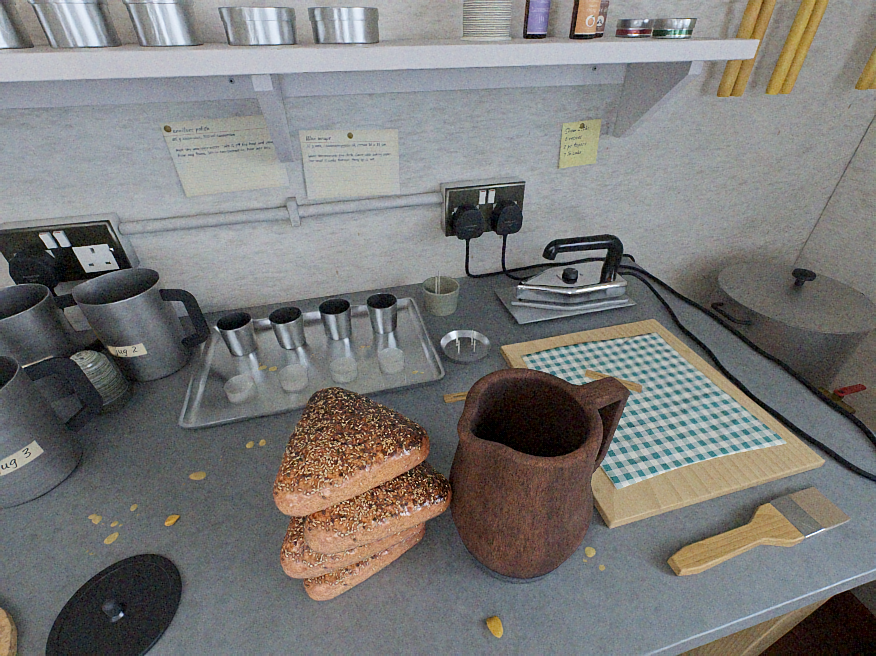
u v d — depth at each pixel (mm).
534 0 558
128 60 391
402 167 709
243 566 404
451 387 600
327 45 457
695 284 1065
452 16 606
